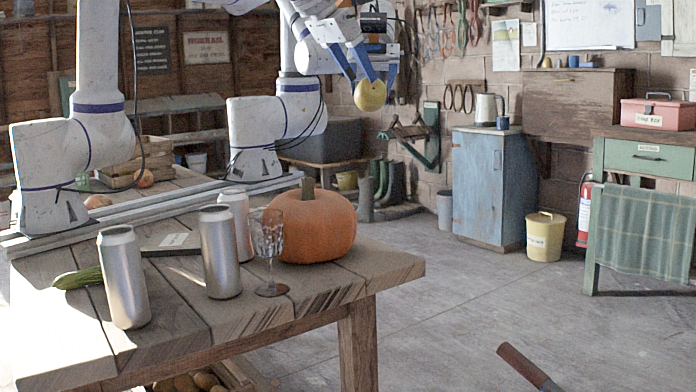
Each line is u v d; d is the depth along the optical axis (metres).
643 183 2.715
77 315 0.857
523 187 3.243
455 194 3.463
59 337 0.774
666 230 2.084
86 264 1.119
